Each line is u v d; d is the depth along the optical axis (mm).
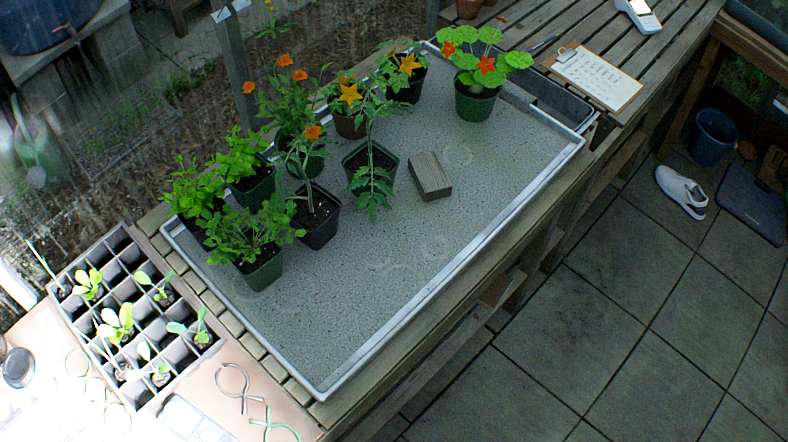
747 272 1984
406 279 1084
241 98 1223
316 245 1096
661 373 1774
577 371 1793
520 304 1900
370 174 1121
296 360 993
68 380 960
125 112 2463
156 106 2458
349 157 1142
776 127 2204
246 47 2702
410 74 1252
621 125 1333
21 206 2174
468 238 1135
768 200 2146
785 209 2118
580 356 1823
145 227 1160
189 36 2773
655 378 1765
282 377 984
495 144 1273
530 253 1601
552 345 1848
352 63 2622
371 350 981
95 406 935
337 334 1022
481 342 1860
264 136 1299
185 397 956
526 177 1221
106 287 1016
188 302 1003
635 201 2179
